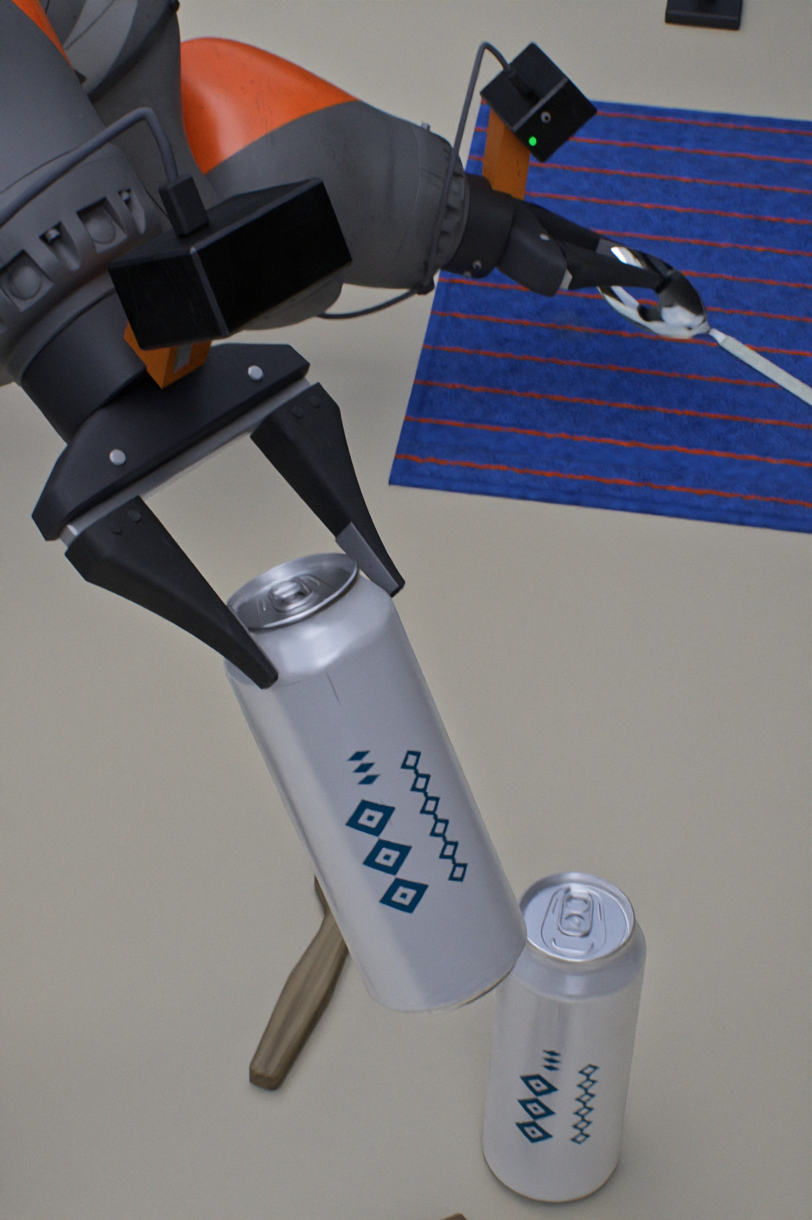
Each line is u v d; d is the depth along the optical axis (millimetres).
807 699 1524
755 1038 1334
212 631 916
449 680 1527
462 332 1780
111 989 1346
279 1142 1277
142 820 1436
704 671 1539
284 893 1399
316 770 940
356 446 1690
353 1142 1278
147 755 1474
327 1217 1245
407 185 1548
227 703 1507
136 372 921
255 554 1607
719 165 1949
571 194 1913
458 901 967
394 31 2093
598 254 1631
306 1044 1323
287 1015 1318
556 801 1456
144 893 1396
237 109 1498
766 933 1387
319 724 931
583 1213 1251
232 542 1615
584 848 1430
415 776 948
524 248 1591
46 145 916
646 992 1355
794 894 1409
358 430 1703
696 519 1643
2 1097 1293
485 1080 1309
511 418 1710
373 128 1545
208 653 1539
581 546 1621
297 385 982
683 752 1488
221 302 852
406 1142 1279
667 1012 1345
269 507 1641
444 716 1504
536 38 2091
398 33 2091
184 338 867
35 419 1702
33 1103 1291
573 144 1965
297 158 1501
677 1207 1255
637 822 1446
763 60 2075
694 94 2033
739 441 1699
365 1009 1341
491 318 1794
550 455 1682
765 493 1659
